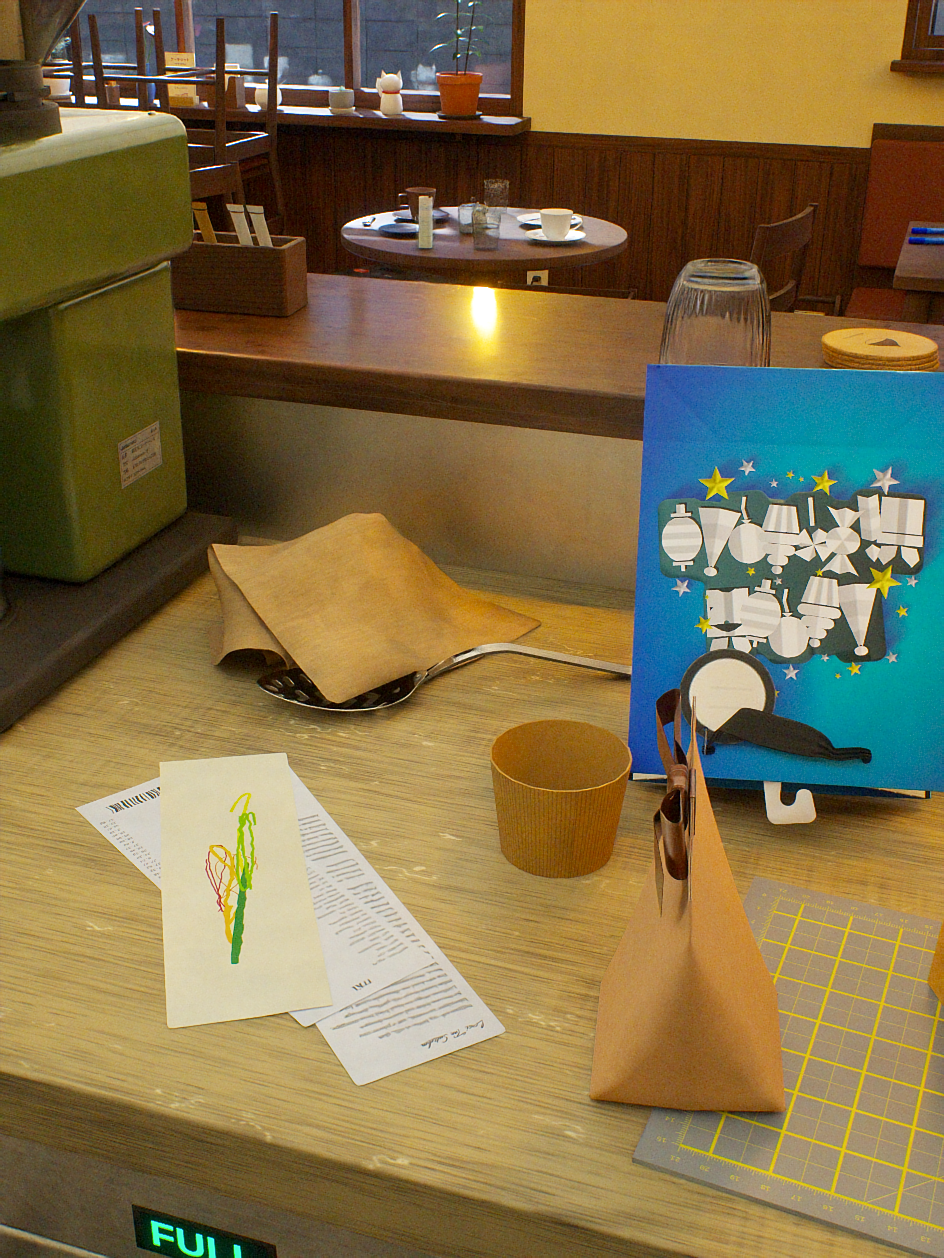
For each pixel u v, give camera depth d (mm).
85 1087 639
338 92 4433
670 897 613
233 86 4542
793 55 4140
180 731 927
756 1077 605
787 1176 594
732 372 843
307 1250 701
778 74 4173
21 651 952
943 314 3063
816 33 4098
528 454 1119
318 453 1176
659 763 823
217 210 4892
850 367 1125
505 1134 617
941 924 748
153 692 974
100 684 983
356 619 989
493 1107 631
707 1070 595
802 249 3370
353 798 857
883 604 817
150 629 1062
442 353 1163
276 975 708
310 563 994
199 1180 637
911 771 807
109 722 936
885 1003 692
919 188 4112
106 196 952
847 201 4252
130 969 713
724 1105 616
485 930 744
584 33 4294
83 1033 671
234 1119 623
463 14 4263
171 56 4587
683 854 560
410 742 917
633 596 1126
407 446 1148
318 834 821
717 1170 597
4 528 1039
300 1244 700
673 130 4326
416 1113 628
